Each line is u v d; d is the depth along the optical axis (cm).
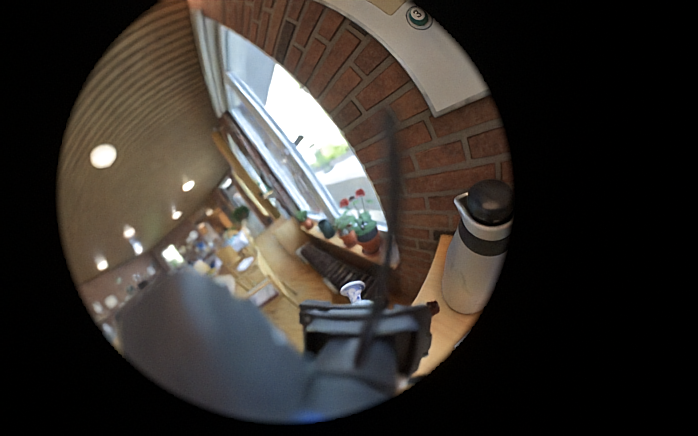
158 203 253.5
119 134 61.7
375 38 8.9
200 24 26.7
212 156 298.5
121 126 58.3
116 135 58.4
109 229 116.4
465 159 8.7
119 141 67.9
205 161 292.6
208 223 822.9
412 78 9.8
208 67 65.9
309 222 129.2
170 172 208.9
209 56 56.1
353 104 24.6
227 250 231.3
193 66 75.7
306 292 125.7
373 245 49.6
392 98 16.3
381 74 14.4
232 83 80.3
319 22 12.6
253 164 160.8
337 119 31.8
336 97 26.9
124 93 38.1
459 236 6.8
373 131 25.2
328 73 22.9
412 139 17.7
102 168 59.2
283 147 89.1
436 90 7.6
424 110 12.2
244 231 324.1
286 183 143.4
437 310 7.1
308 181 91.3
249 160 166.4
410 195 25.2
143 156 119.3
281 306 123.5
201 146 227.6
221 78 85.6
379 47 10.3
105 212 92.0
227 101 115.6
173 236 547.7
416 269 31.6
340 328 5.5
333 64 20.1
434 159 15.1
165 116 104.7
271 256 271.4
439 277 12.1
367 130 26.4
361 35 10.6
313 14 11.2
